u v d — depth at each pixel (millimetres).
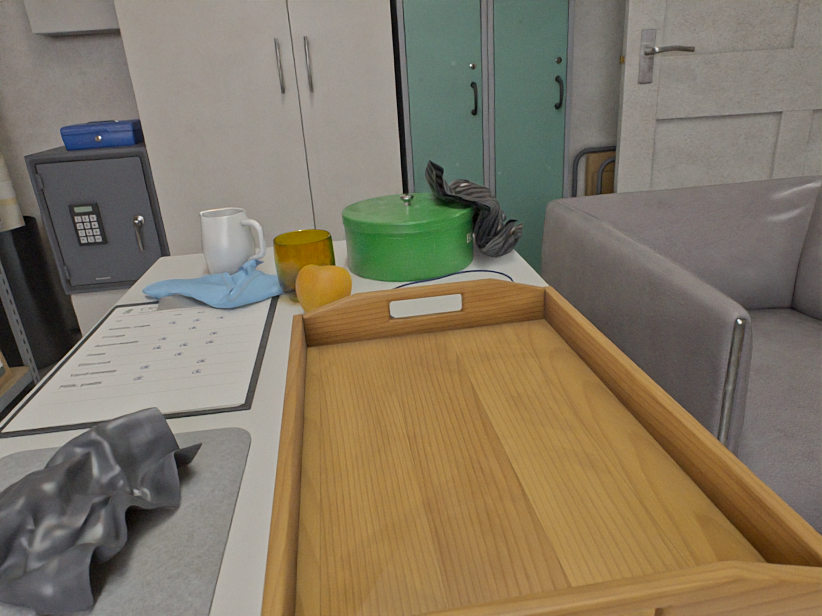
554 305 632
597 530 367
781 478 849
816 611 282
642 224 1275
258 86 1962
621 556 347
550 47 2016
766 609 276
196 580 358
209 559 373
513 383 540
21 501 357
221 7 1867
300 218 2136
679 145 1885
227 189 2072
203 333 704
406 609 323
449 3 1933
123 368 630
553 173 2177
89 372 627
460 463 437
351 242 865
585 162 2688
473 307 651
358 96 2007
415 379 559
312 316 628
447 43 1976
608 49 2521
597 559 346
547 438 459
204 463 467
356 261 867
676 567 337
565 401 507
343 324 636
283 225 2139
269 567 311
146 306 801
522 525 375
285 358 638
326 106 2007
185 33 1882
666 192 1334
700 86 1805
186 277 924
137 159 2100
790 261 1285
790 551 317
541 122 2105
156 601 346
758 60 1773
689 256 1254
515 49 2006
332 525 386
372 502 404
